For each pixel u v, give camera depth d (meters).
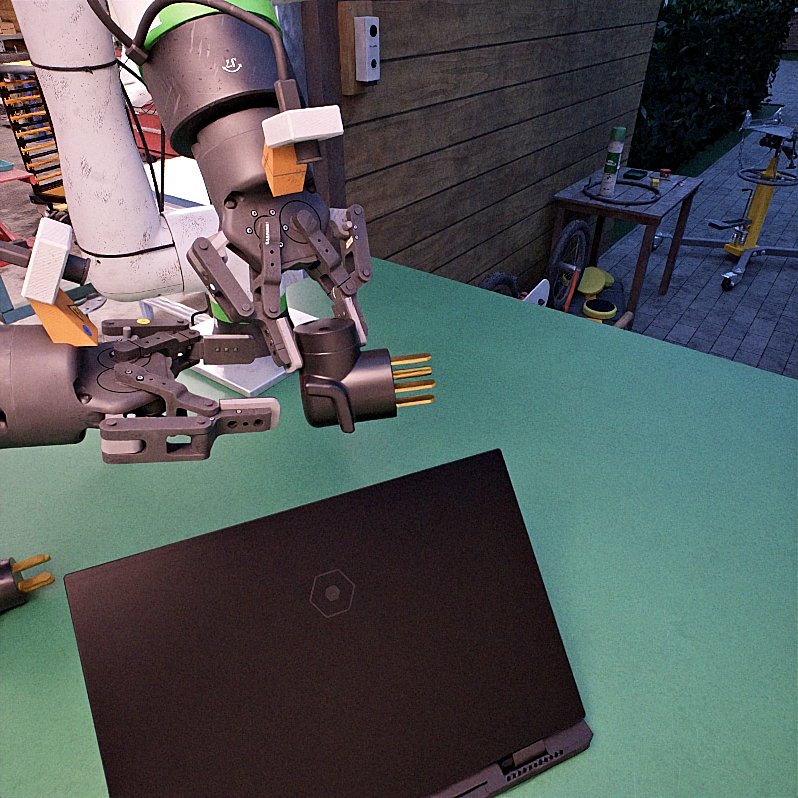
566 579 0.708
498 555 0.556
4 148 6.174
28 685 0.599
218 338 0.444
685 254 3.879
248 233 0.415
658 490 0.831
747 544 0.753
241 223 0.413
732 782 0.529
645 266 2.747
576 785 0.527
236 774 0.458
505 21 2.052
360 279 0.458
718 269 3.681
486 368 1.089
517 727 0.526
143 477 0.848
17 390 0.337
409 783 0.491
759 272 3.646
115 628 0.456
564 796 0.520
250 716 0.469
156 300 2.793
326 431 0.936
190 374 1.068
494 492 0.568
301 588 0.501
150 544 0.748
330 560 0.512
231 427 0.381
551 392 1.027
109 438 0.335
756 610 0.674
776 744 0.556
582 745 0.535
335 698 0.489
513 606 0.549
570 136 2.825
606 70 2.903
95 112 0.786
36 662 0.619
